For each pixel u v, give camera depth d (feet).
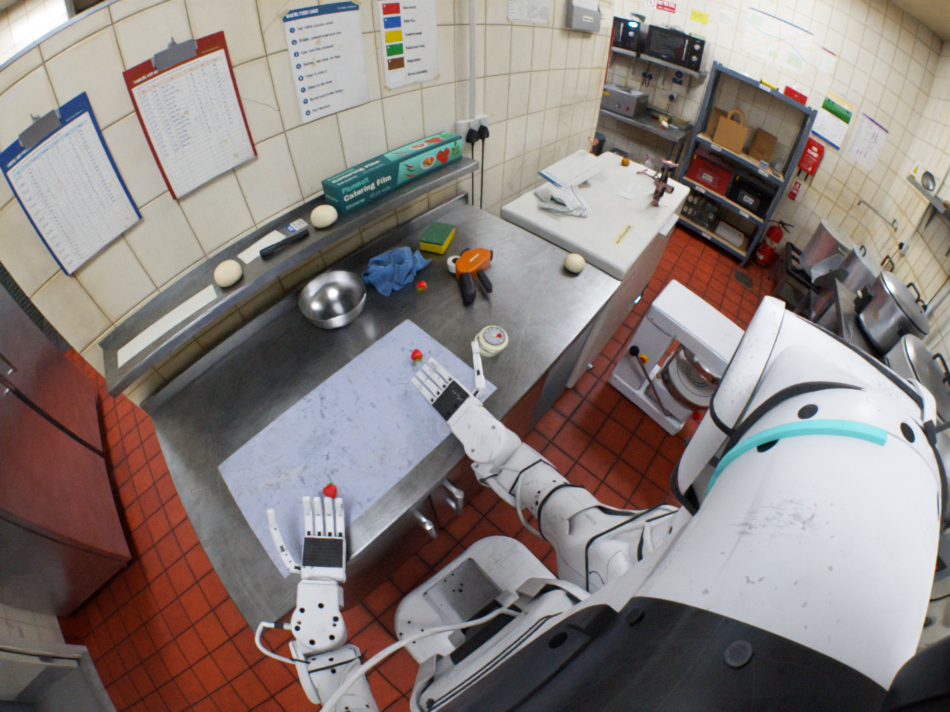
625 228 4.158
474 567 3.586
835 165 4.917
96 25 0.765
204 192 2.118
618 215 4.363
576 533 1.255
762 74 5.172
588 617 0.242
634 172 5.367
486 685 0.265
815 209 6.115
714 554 0.207
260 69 1.845
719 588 0.171
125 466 4.780
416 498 2.186
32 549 1.807
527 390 2.693
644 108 8.057
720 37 5.351
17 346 3.009
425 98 3.089
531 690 0.200
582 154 4.982
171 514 4.356
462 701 0.257
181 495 2.092
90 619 2.715
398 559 3.412
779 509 0.185
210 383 2.752
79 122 1.065
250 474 2.248
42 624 1.738
